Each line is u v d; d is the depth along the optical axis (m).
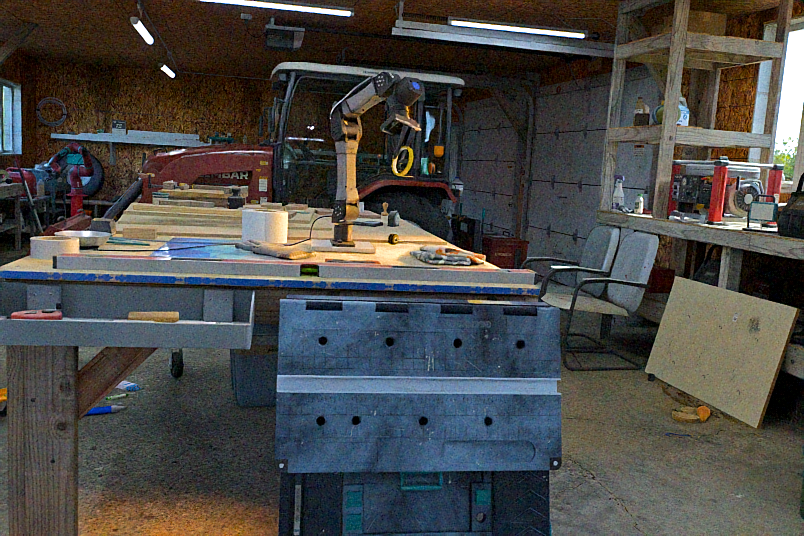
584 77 8.260
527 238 9.539
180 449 3.149
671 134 4.970
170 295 1.778
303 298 1.714
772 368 3.869
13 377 1.752
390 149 7.696
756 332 4.040
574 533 2.620
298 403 1.662
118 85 11.943
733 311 4.248
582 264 5.718
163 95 12.128
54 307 1.720
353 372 1.692
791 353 3.822
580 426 3.747
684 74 6.478
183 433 3.330
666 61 5.690
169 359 4.152
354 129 2.438
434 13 6.370
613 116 5.652
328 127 12.845
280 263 1.851
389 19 6.755
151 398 3.774
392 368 1.709
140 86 12.024
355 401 1.685
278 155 6.321
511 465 1.729
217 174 6.513
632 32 5.962
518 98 9.690
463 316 1.753
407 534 1.715
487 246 7.150
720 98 6.003
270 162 6.447
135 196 7.014
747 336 4.095
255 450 3.187
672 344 4.686
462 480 1.766
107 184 12.125
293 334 1.679
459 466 1.708
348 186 2.443
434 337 1.734
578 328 6.162
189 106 12.250
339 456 1.665
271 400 3.765
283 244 2.471
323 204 4.180
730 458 3.433
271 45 7.036
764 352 3.949
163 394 3.848
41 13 7.549
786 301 5.254
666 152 4.981
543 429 1.753
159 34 8.443
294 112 12.669
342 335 1.698
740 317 4.183
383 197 6.480
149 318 1.674
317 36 7.917
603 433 3.665
